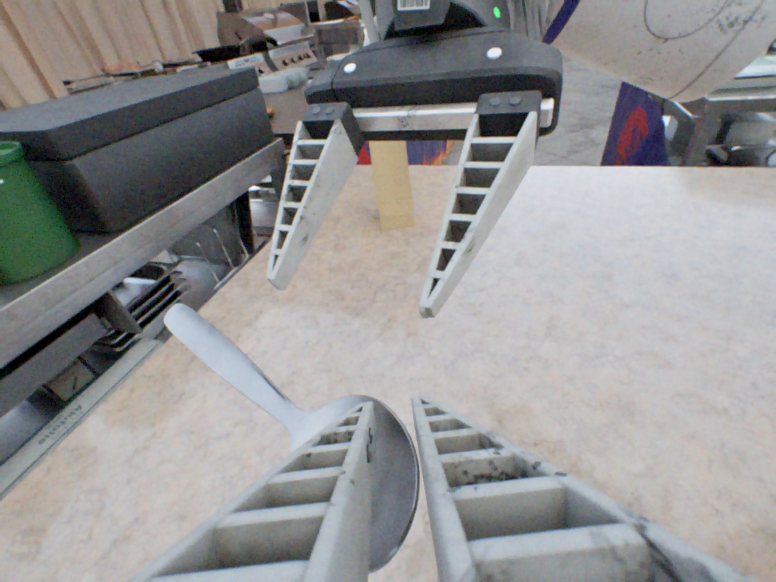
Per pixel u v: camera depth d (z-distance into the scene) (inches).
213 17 162.64
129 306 35.54
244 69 38.96
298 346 22.94
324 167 6.49
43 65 77.48
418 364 20.82
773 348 19.19
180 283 40.75
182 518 15.60
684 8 8.33
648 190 34.20
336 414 4.80
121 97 31.40
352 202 38.97
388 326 23.51
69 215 27.36
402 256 29.76
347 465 2.37
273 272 5.83
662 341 20.30
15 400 25.43
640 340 20.51
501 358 20.54
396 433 4.00
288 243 5.96
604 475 15.19
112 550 14.91
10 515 16.47
